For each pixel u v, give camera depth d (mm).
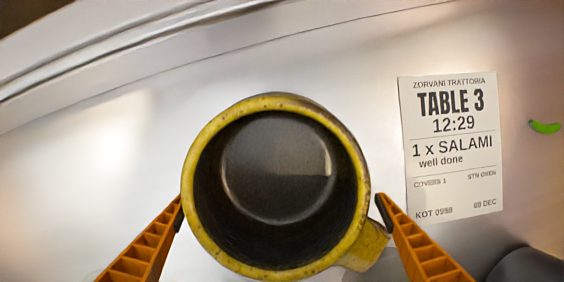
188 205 168
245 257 183
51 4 407
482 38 252
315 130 249
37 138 254
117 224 260
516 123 258
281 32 234
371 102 255
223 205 246
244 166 251
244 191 252
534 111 257
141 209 259
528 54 254
